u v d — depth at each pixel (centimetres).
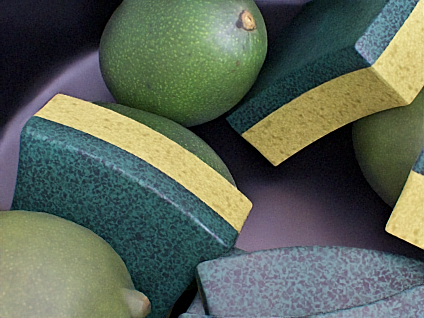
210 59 36.4
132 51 38.3
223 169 37.4
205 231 31.6
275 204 42.1
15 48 42.0
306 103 38.8
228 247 31.7
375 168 38.5
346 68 36.0
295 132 40.1
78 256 29.2
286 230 41.5
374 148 38.3
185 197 31.9
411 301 27.5
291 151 40.8
